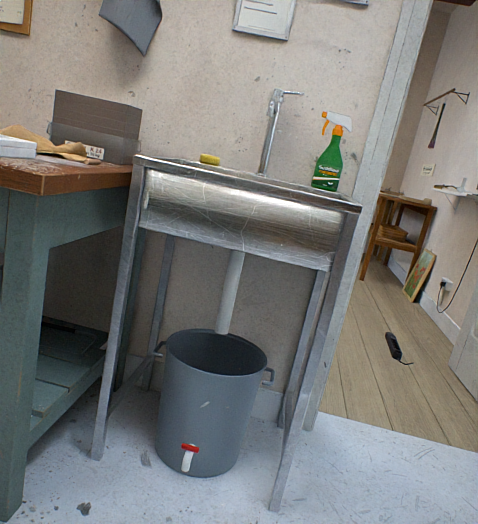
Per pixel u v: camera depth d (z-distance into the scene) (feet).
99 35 4.813
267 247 3.590
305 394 3.767
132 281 5.018
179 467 4.250
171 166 3.514
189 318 5.351
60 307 5.557
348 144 4.698
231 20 4.603
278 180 4.498
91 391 5.263
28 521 3.436
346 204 3.392
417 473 5.053
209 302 5.274
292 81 4.645
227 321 4.280
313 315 4.999
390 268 16.920
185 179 3.566
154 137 4.959
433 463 5.306
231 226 3.594
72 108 4.271
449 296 10.749
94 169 3.451
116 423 4.794
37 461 4.041
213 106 4.804
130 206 3.634
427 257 12.818
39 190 2.643
